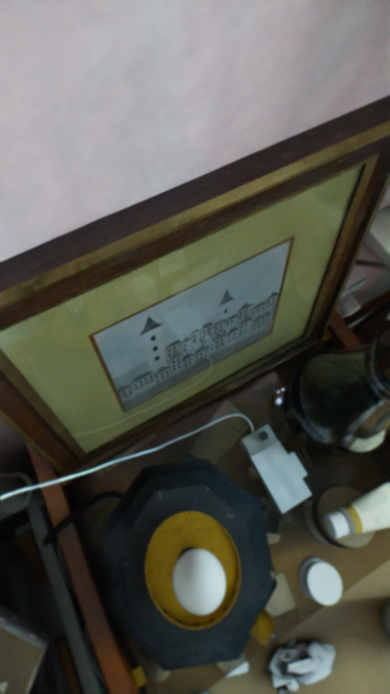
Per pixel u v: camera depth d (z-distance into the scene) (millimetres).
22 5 139
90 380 346
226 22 184
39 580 617
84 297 268
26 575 573
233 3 177
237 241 304
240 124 246
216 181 264
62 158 202
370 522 427
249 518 398
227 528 389
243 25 189
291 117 265
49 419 351
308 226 335
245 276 344
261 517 433
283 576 507
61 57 160
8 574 510
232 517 395
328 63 239
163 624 359
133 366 363
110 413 408
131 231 246
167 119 214
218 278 327
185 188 263
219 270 320
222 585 279
